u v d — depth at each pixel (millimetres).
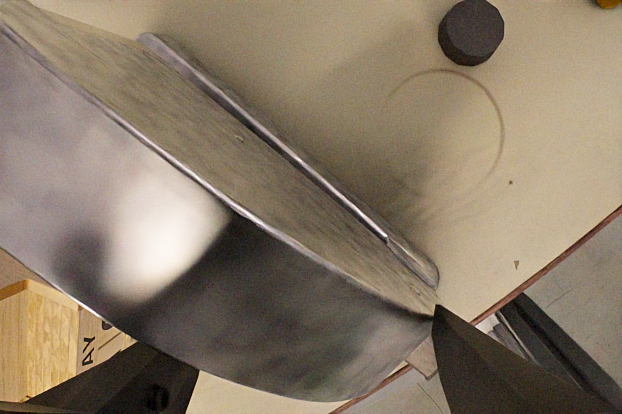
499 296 205
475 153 196
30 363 191
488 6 169
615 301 1033
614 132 183
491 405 84
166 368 96
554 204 193
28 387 194
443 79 193
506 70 187
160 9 208
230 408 239
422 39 191
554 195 193
